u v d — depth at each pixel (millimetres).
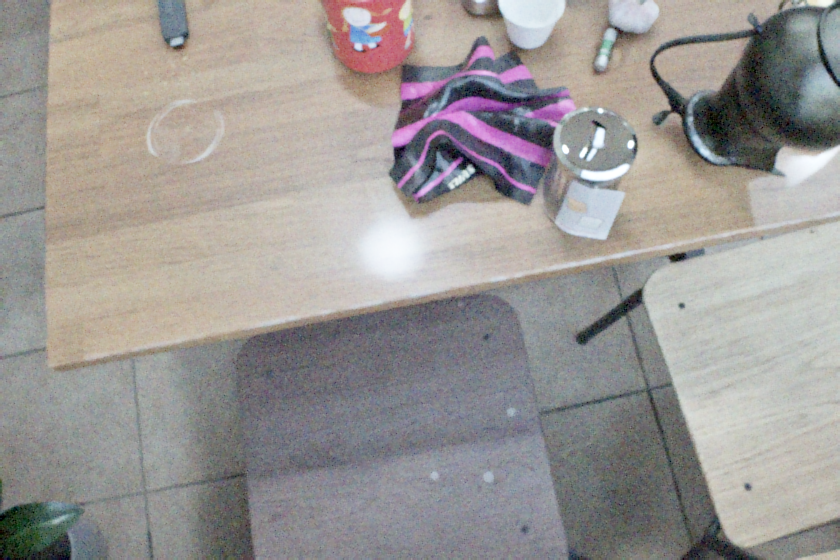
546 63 825
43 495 1403
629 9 803
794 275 1048
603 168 639
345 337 1030
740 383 998
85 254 759
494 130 760
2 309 1533
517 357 1016
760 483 954
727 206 764
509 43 835
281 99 816
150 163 793
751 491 951
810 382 996
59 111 819
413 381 1008
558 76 819
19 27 1783
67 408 1460
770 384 997
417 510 952
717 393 994
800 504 943
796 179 774
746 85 636
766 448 969
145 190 782
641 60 825
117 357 733
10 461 1426
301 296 740
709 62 823
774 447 969
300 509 954
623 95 810
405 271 746
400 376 1010
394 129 773
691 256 1500
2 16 1798
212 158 793
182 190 781
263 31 847
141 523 1385
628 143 647
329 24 767
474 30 842
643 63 824
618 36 836
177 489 1406
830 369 1002
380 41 769
